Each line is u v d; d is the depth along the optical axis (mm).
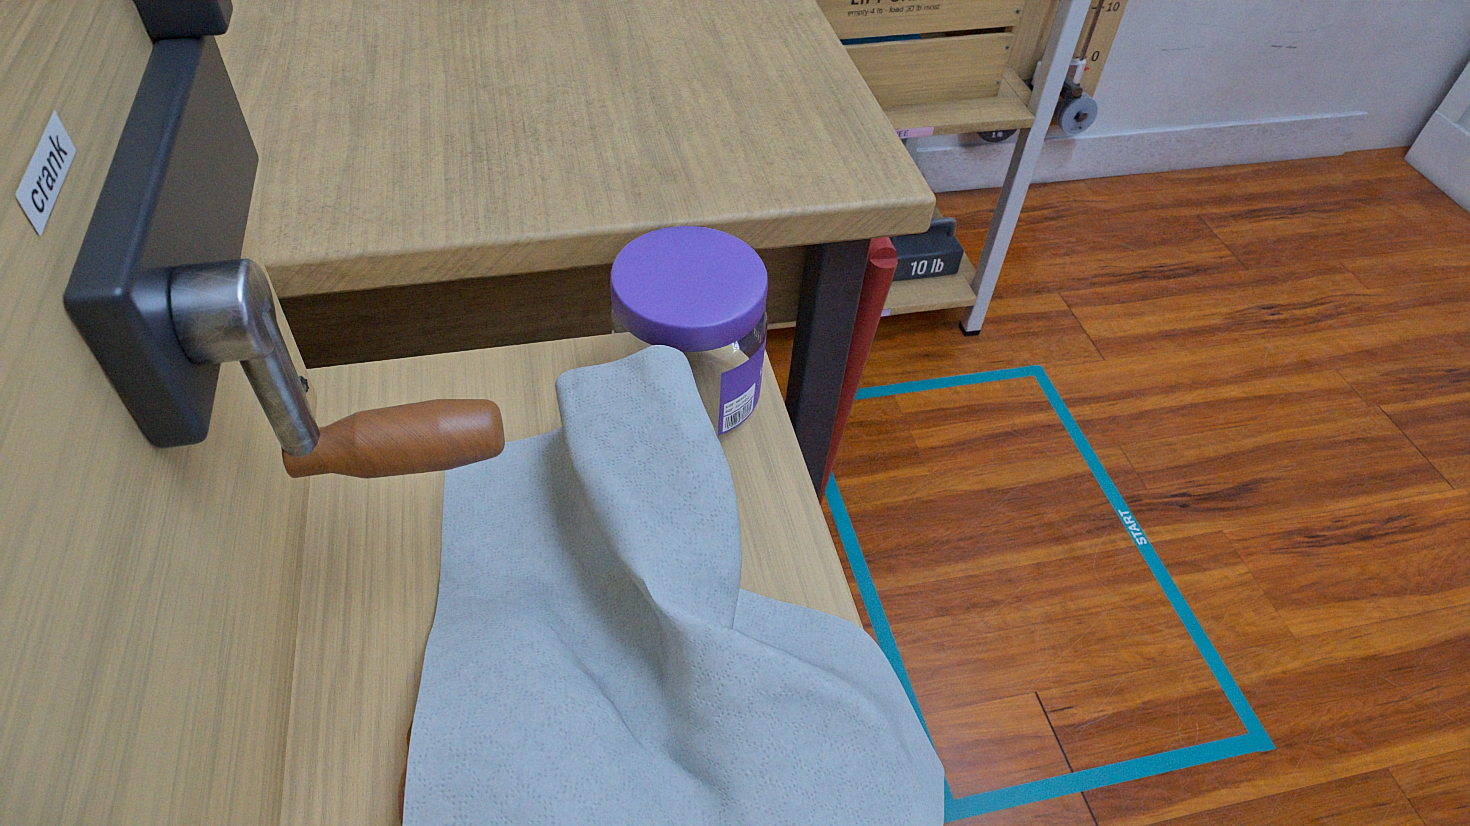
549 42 703
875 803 375
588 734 356
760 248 594
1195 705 1290
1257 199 2121
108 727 249
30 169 246
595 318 684
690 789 375
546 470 490
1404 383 1743
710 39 719
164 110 313
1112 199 2091
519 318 668
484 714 350
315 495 478
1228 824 1184
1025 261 1926
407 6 729
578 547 462
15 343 229
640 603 421
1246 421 1656
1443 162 2171
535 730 348
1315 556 1469
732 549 402
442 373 540
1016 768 1218
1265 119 2140
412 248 538
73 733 232
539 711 354
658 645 405
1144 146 2105
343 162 587
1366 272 1962
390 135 610
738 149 620
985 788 1198
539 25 720
